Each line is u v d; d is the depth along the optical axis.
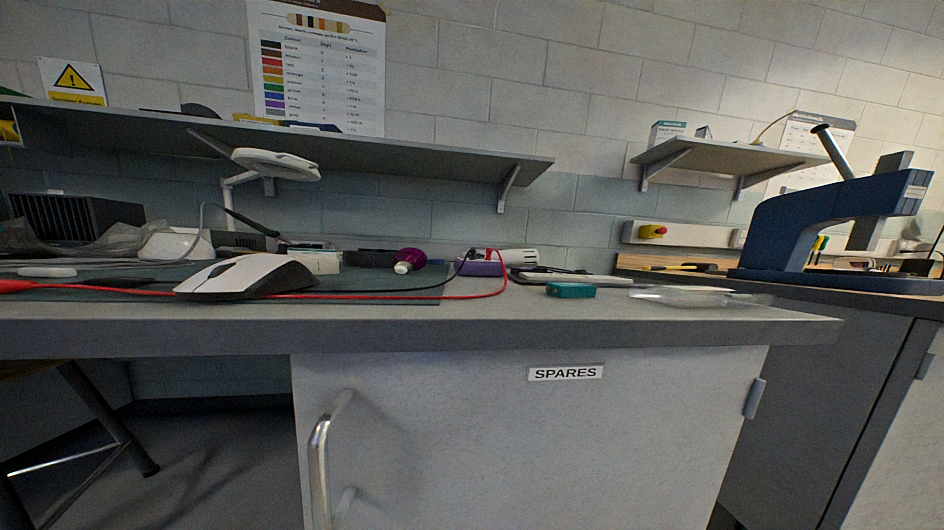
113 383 0.746
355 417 0.165
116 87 0.637
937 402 0.348
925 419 0.353
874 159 1.041
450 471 0.186
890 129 1.021
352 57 0.696
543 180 0.852
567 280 0.306
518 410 0.183
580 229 0.911
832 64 0.921
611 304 0.187
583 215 0.901
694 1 0.801
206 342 0.112
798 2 0.853
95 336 0.105
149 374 0.795
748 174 0.923
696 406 0.210
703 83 0.863
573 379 0.184
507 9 0.729
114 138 0.574
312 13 0.663
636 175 0.898
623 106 0.839
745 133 0.928
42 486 0.576
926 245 1.127
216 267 0.137
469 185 0.819
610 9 0.770
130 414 0.808
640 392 0.198
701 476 0.231
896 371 0.342
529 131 0.811
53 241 0.457
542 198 0.865
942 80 1.008
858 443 0.370
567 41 0.771
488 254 0.358
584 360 0.183
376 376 0.161
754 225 0.572
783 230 0.521
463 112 0.770
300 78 0.689
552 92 0.796
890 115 1.007
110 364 0.737
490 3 0.719
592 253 0.939
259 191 0.733
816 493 0.407
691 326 0.151
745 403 0.219
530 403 0.184
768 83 0.899
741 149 0.725
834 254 1.060
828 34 0.893
